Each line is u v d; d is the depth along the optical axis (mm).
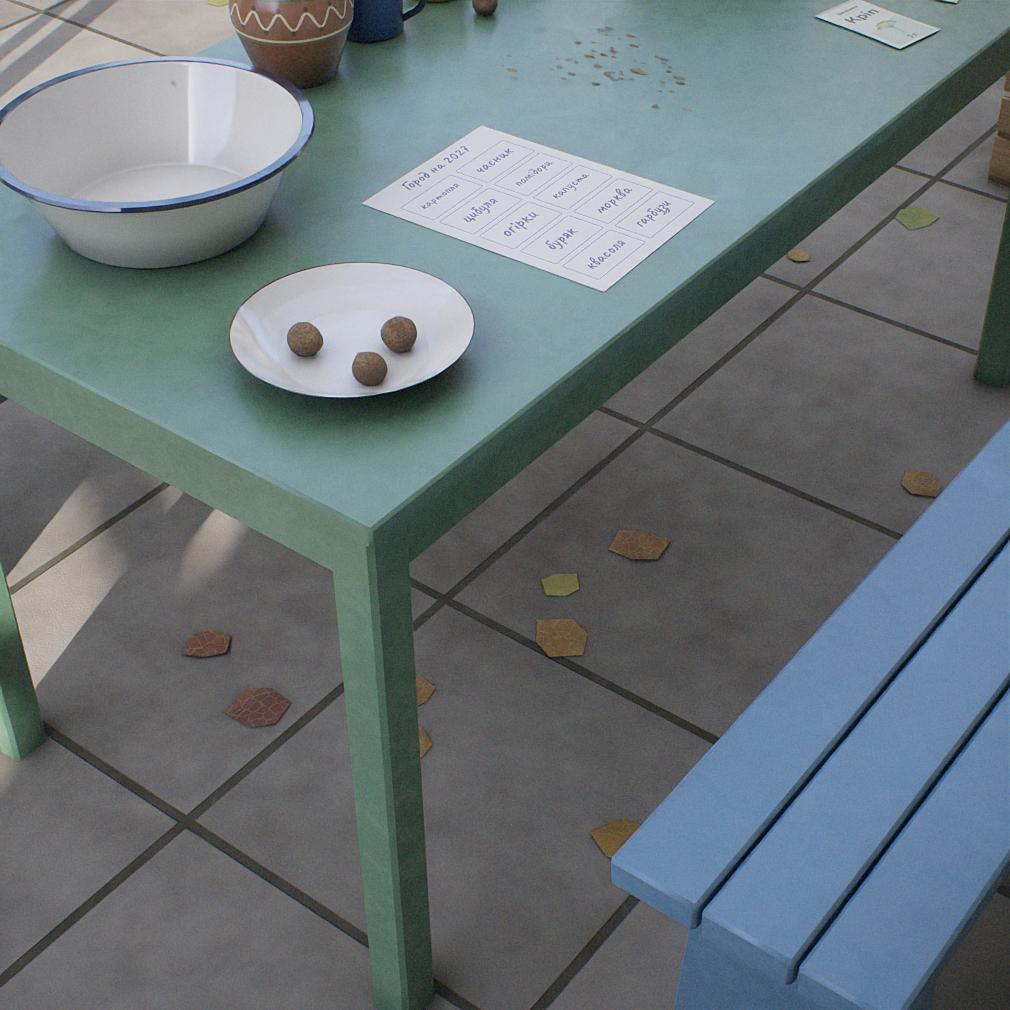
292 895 2014
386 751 1602
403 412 1498
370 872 1740
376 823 1679
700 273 1676
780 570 2450
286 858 2057
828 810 1537
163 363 1559
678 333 1791
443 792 2135
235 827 2094
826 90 1974
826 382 2806
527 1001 1900
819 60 2035
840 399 2769
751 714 1628
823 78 1998
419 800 1689
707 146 1871
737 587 2423
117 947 1960
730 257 1716
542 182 1810
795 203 1791
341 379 1530
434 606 2397
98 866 2050
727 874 1489
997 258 2669
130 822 2101
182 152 1838
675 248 1707
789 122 1913
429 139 1889
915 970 1405
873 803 1543
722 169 1831
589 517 2544
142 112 1824
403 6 2165
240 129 1812
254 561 2474
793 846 1506
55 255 1706
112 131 1817
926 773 1570
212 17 3936
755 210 1763
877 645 1699
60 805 2123
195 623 2374
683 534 2513
